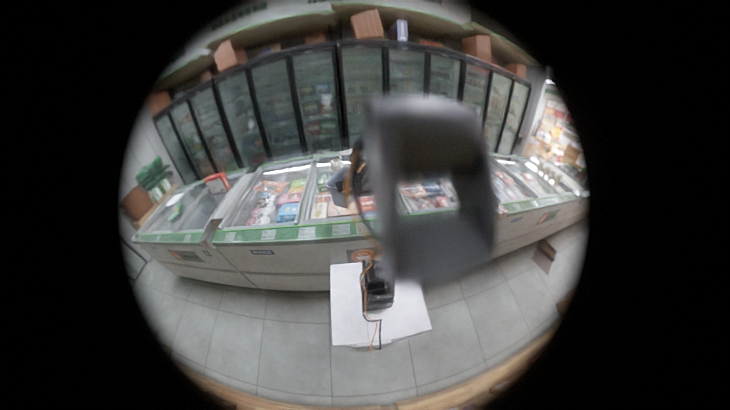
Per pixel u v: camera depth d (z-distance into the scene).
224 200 1.019
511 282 1.091
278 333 1.018
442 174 0.101
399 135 0.082
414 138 0.082
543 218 0.926
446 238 0.092
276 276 1.050
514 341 0.689
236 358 0.789
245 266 0.958
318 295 1.298
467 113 0.082
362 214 0.197
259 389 0.636
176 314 0.937
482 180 0.092
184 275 1.193
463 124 0.081
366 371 0.803
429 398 0.536
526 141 2.191
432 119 0.080
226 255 0.867
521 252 1.303
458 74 1.564
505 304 0.957
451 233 0.093
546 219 0.953
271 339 0.971
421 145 0.084
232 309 1.127
